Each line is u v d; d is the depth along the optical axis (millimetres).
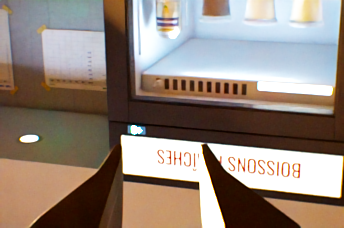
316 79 1683
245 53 1958
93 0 2314
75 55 2396
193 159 1663
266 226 199
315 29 2062
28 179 2043
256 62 1855
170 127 1657
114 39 1625
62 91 2457
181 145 1661
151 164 1702
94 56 2375
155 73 1758
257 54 1945
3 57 2485
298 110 1575
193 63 1854
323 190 1588
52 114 2446
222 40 2131
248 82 1685
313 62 1847
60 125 2330
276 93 1672
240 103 1632
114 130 1704
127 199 1962
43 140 2192
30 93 2500
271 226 199
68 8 2352
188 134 1647
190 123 1633
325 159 1563
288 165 1595
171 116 1642
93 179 233
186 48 2030
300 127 1554
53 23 2385
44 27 2397
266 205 212
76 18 2353
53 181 2019
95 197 219
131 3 1629
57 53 2414
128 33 1614
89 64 2390
